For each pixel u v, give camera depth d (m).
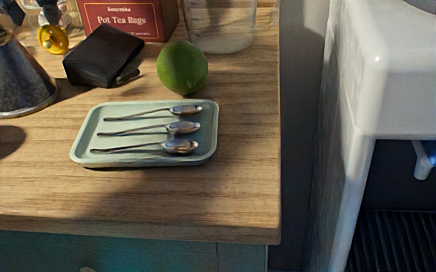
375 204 0.675
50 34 0.597
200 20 0.680
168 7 0.618
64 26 0.676
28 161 0.431
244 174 0.396
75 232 0.385
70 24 0.704
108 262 0.465
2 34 0.470
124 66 0.566
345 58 0.508
